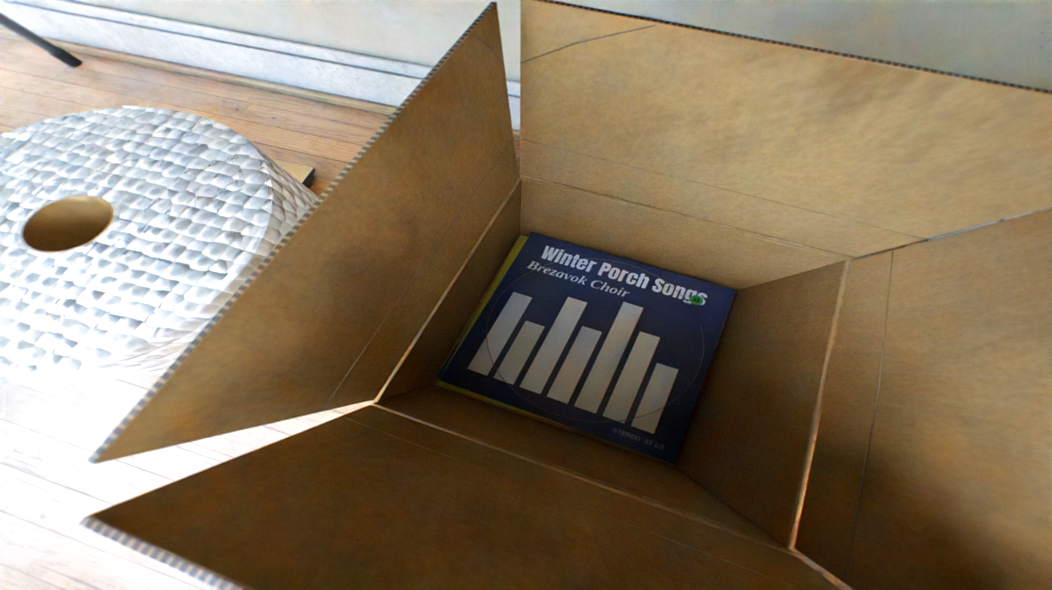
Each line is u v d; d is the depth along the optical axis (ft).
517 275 1.424
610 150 0.836
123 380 1.421
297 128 1.917
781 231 0.951
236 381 0.425
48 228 0.605
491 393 1.255
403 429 0.735
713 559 0.578
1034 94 0.453
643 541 0.563
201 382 0.380
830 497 0.713
